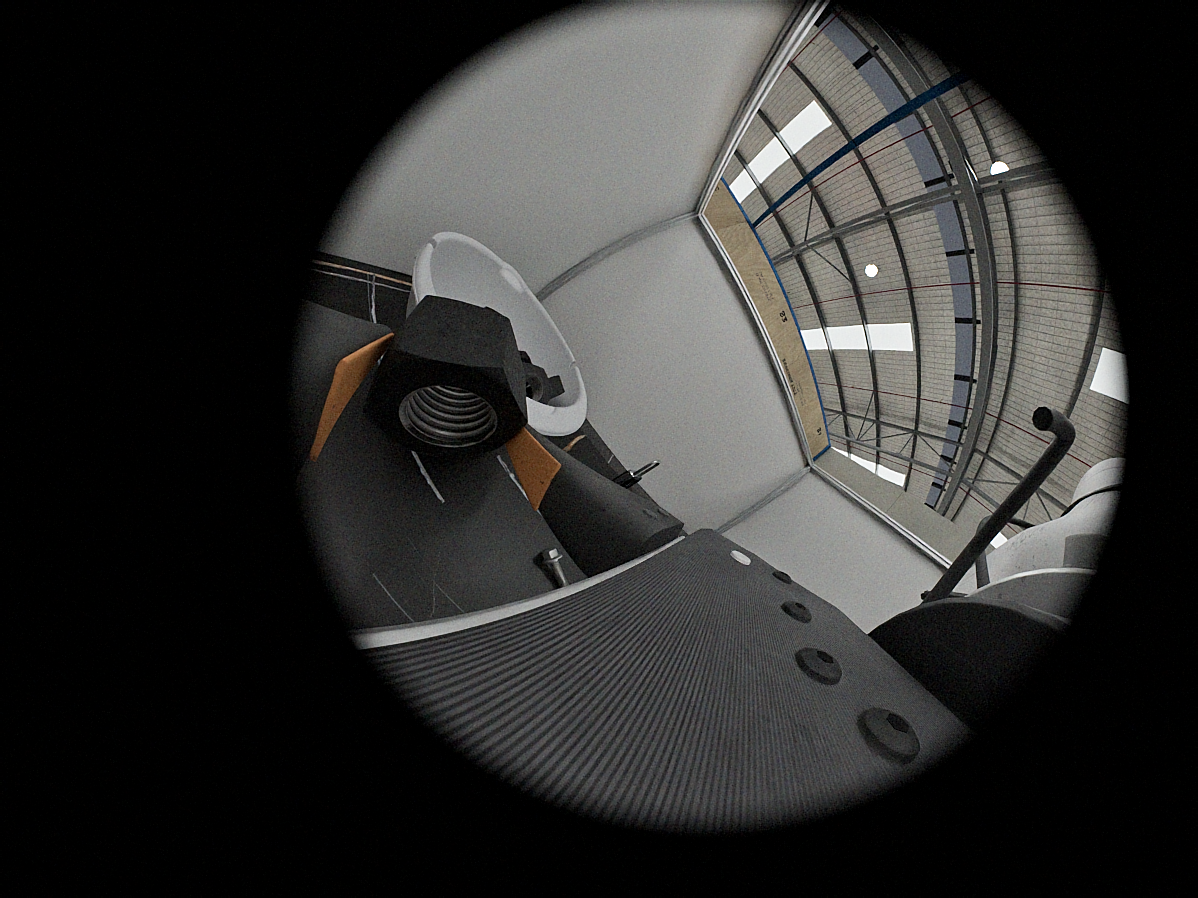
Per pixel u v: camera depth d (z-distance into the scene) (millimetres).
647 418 570
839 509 567
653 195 297
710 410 615
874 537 420
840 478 1719
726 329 567
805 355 1669
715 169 268
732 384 613
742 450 681
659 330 520
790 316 1527
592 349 484
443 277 89
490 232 140
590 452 443
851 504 554
